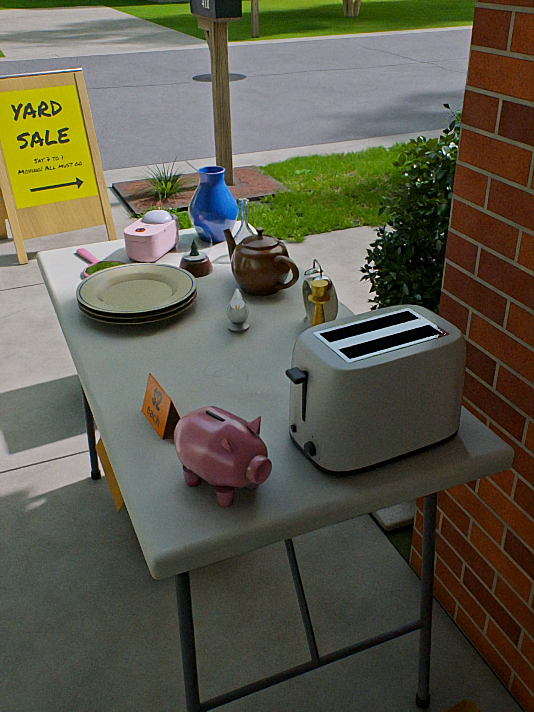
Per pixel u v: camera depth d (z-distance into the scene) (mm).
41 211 3757
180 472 1122
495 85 1244
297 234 4040
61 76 3670
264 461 1006
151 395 1235
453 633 1738
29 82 3602
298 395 1113
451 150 2077
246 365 1401
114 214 4436
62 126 3721
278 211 4375
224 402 1290
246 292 1683
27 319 3219
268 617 1787
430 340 1085
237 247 1648
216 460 1007
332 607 1810
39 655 1703
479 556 1604
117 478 1140
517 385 1357
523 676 1543
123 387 1339
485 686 1615
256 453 1015
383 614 1790
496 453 1154
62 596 1855
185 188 4789
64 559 1965
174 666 1671
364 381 1025
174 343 1482
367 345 1088
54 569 1935
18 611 1816
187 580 1163
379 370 1029
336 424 1052
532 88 1167
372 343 1091
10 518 2109
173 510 1048
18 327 3153
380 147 5655
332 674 1647
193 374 1375
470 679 1631
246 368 1391
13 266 3748
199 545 990
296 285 1720
